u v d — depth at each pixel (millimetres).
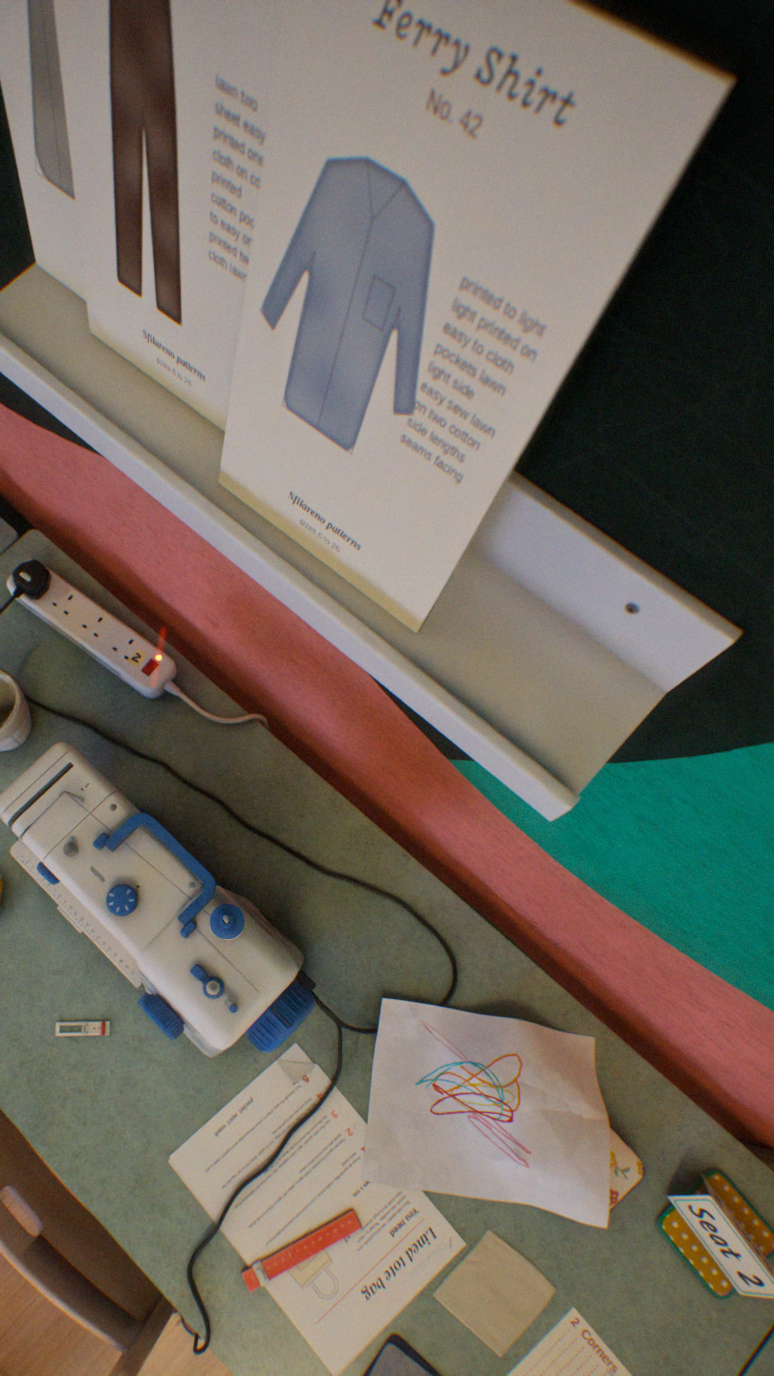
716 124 235
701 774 474
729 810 480
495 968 895
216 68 324
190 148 360
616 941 768
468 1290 809
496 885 906
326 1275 818
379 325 333
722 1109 913
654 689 428
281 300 359
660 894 628
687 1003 754
